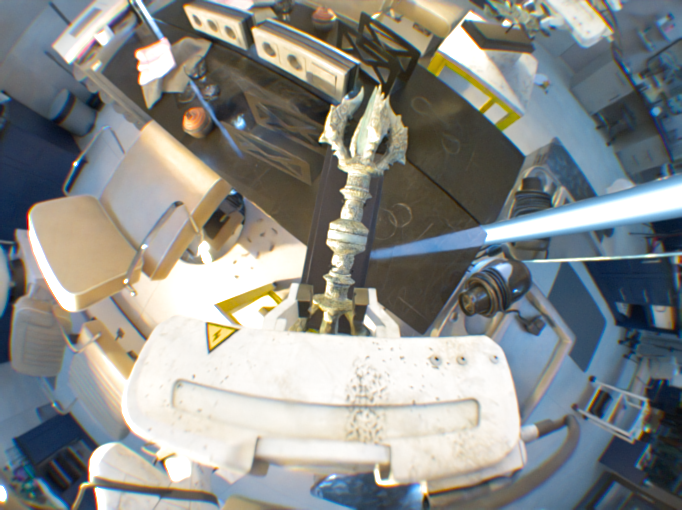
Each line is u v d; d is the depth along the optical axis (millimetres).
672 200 102
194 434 65
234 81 480
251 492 1199
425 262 485
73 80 939
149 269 776
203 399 88
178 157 796
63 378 1098
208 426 75
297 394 95
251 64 486
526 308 529
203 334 114
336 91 402
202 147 465
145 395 76
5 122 371
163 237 785
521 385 516
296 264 1344
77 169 1204
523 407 511
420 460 72
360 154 170
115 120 1295
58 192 1085
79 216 595
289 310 148
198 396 89
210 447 63
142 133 796
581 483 1423
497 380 100
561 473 1400
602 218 222
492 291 406
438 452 74
